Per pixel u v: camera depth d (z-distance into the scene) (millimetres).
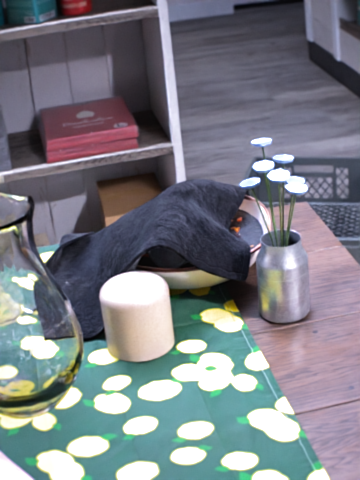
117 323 1078
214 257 1162
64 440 975
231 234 1201
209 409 1000
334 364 1053
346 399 991
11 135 2635
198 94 4425
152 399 1028
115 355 1105
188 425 980
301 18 5602
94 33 2583
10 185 2717
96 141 2404
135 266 1145
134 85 2669
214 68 4790
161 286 1088
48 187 2743
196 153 3746
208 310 1186
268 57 4885
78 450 958
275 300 1126
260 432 956
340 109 4058
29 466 940
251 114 4101
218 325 1152
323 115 4007
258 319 1156
